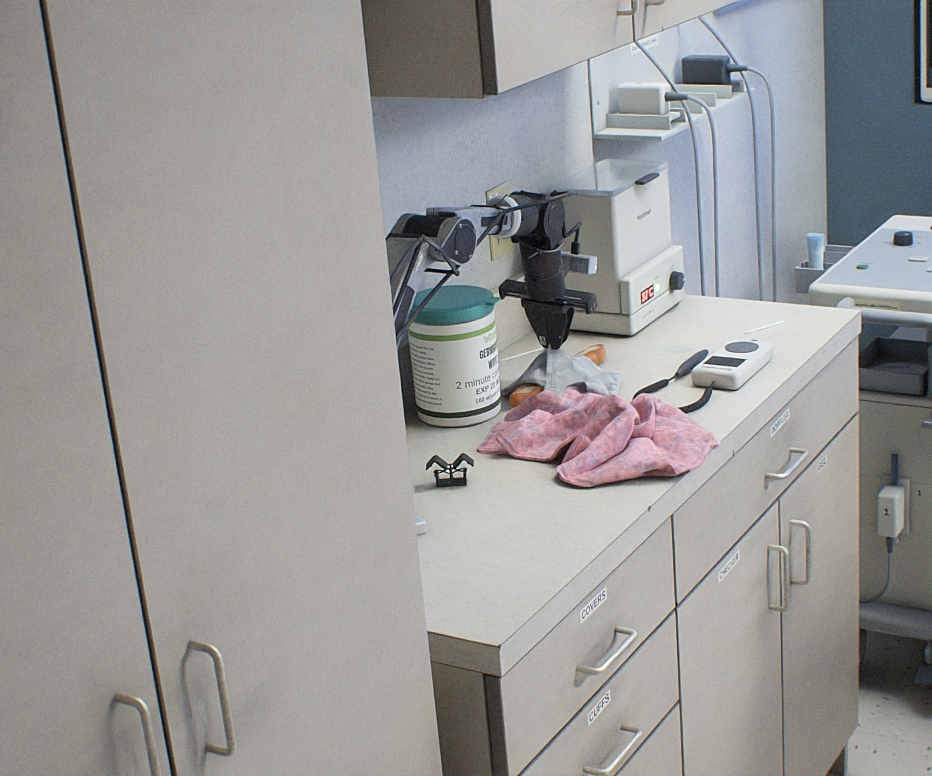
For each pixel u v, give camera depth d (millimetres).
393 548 1649
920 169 3844
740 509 2332
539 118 2728
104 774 1314
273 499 1470
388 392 1611
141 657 1339
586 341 2668
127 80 1253
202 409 1372
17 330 1184
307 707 1549
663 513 2088
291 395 1476
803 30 3741
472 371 2332
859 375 3113
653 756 2159
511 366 2586
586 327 2697
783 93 3673
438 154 2475
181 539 1367
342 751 1609
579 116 2849
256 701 1479
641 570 2059
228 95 1357
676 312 2769
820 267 3114
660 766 2183
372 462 1600
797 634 2611
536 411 2266
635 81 3009
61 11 1186
